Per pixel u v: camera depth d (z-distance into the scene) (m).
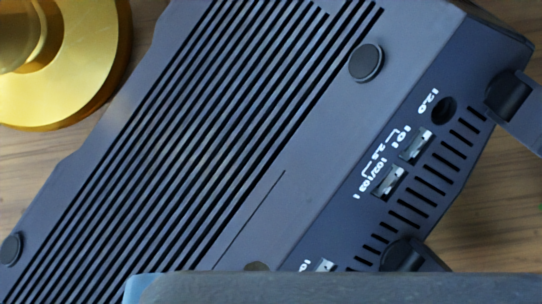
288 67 0.430
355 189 0.397
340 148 0.398
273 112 0.425
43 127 0.515
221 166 0.433
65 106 0.506
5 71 0.468
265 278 0.085
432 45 0.386
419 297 0.083
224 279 0.085
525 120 0.389
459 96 0.399
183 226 0.436
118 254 0.456
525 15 0.486
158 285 0.085
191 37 0.474
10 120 0.510
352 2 0.418
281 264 0.397
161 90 0.473
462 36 0.385
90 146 0.490
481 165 0.493
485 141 0.418
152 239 0.446
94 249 0.465
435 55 0.384
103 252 0.461
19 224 0.504
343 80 0.408
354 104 0.400
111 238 0.460
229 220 0.424
